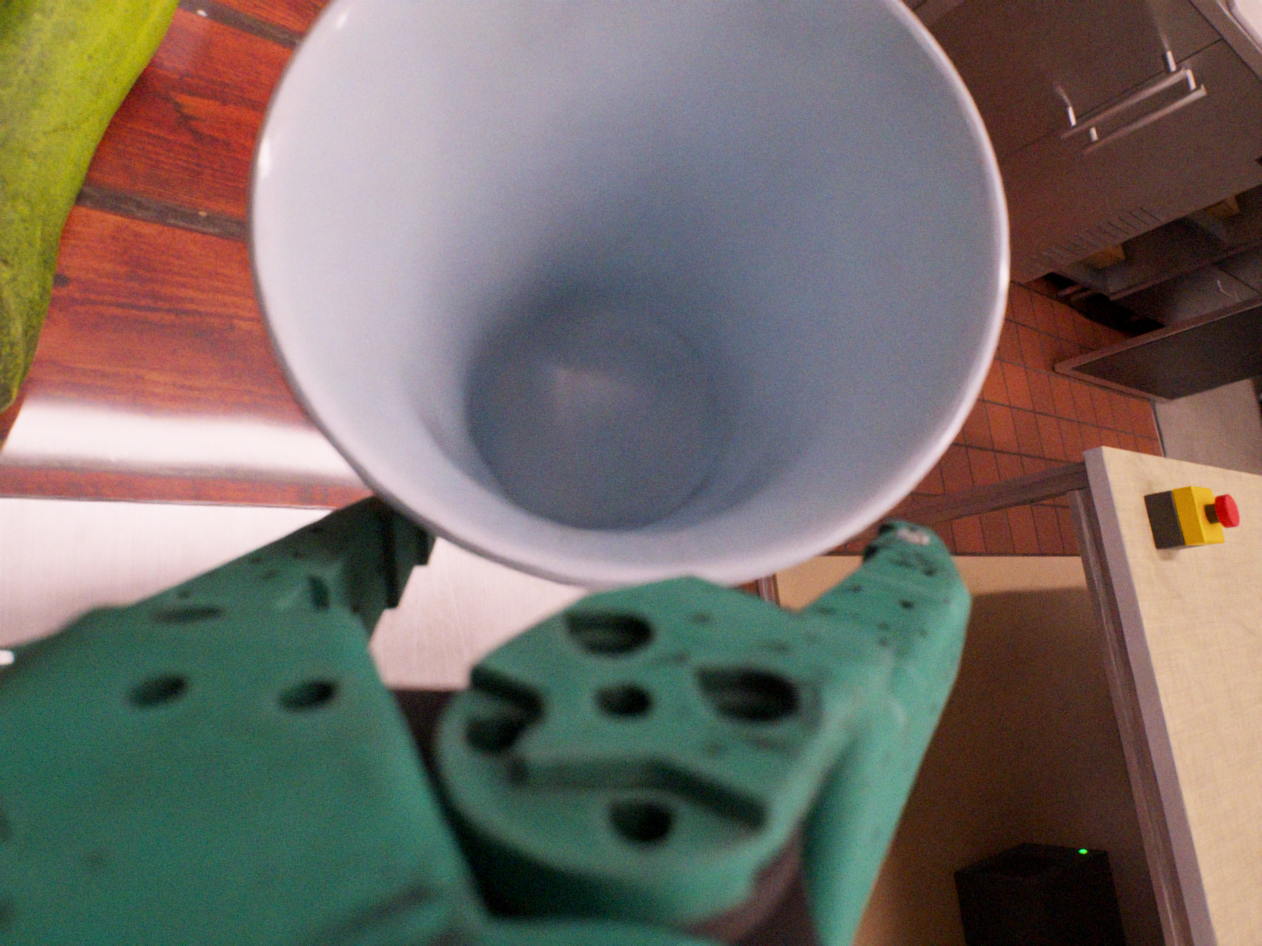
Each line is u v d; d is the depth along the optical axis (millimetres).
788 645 53
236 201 277
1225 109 1730
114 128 258
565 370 189
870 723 55
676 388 191
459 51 114
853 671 51
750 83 123
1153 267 2791
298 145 97
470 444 164
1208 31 1492
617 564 91
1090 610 2067
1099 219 2149
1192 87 1585
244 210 278
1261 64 1579
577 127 136
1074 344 2973
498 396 186
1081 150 1827
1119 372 2863
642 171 148
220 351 262
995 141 1761
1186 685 984
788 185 133
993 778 1644
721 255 159
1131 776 960
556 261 172
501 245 157
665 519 163
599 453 187
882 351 116
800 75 118
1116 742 1990
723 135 134
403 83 110
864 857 65
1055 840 1729
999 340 2616
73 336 238
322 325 99
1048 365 2796
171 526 245
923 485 2155
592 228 164
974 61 1509
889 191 116
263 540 260
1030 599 1898
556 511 182
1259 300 2356
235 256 272
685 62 124
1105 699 2007
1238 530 1229
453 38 112
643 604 56
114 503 237
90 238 247
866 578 93
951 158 105
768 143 130
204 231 268
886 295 118
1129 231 2234
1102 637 993
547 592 319
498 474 181
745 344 168
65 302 239
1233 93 1679
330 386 93
